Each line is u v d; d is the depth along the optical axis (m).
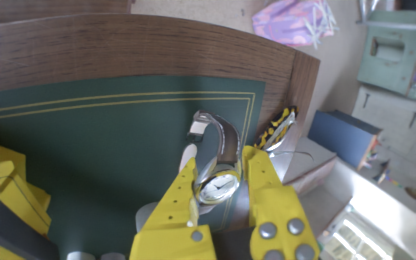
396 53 1.519
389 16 1.253
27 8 0.151
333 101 1.827
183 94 0.108
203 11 0.710
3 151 0.052
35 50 0.051
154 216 0.062
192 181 0.086
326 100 1.708
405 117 1.571
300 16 0.563
